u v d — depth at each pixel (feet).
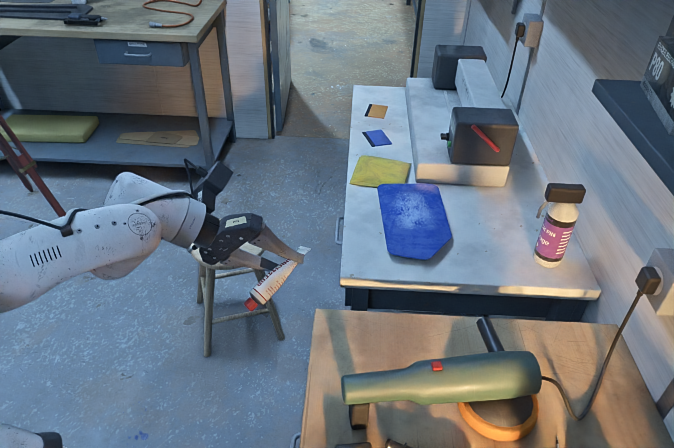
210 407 6.454
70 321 7.476
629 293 3.612
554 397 3.252
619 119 2.252
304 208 9.721
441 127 5.527
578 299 4.067
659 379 3.220
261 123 11.516
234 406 6.473
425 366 2.894
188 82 11.023
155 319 7.541
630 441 3.034
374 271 4.108
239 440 6.126
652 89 2.296
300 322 7.557
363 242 4.382
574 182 4.603
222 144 10.461
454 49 6.149
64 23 8.428
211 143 9.659
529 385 2.892
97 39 8.416
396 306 4.499
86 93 11.290
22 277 2.024
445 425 3.087
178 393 6.598
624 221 3.725
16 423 6.231
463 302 4.430
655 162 1.966
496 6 7.584
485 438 3.028
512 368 2.889
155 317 7.570
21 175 9.495
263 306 7.784
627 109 2.246
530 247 4.379
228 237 2.697
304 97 13.476
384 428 3.063
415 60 10.501
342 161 11.055
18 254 2.029
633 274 3.573
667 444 3.024
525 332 3.657
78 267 2.072
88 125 10.539
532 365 2.917
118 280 8.142
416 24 10.090
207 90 11.110
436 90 6.264
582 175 4.448
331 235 9.121
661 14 3.389
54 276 2.049
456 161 4.925
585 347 3.565
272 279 2.935
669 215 3.199
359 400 2.841
